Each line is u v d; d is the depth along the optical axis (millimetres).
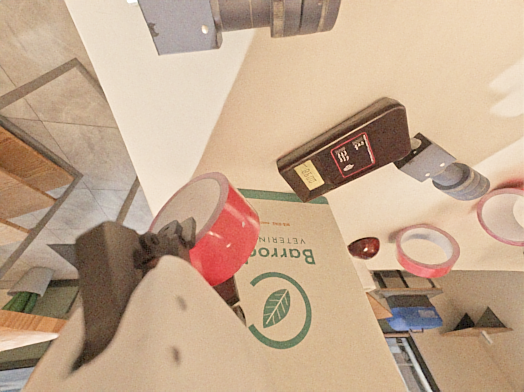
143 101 223
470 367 2418
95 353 63
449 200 389
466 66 223
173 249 115
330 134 251
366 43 199
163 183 310
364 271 514
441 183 308
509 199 382
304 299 230
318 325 214
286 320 212
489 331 2336
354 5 180
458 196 315
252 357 99
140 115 234
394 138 244
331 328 215
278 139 269
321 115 248
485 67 225
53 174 1310
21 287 2069
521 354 2279
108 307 68
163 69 203
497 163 328
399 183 346
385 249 521
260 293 225
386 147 253
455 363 2420
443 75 227
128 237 92
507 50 216
